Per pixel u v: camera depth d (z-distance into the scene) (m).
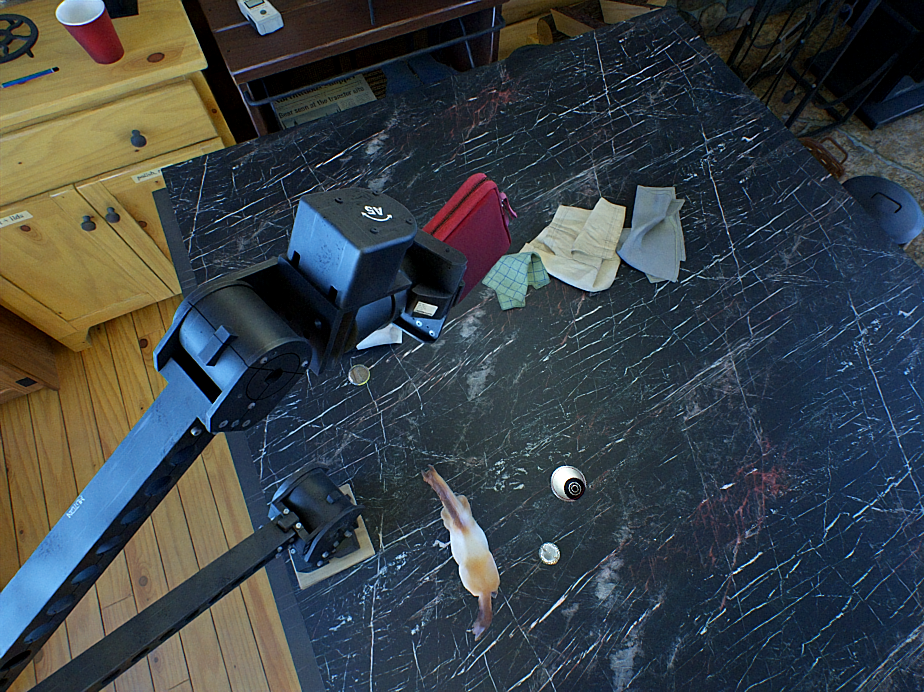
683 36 1.344
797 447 0.921
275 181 1.138
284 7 1.268
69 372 1.779
